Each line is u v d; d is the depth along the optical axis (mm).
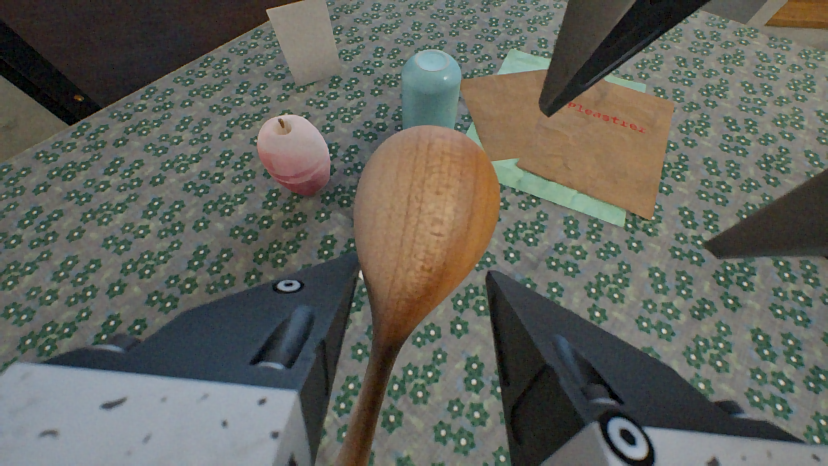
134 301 299
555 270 314
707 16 537
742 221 61
